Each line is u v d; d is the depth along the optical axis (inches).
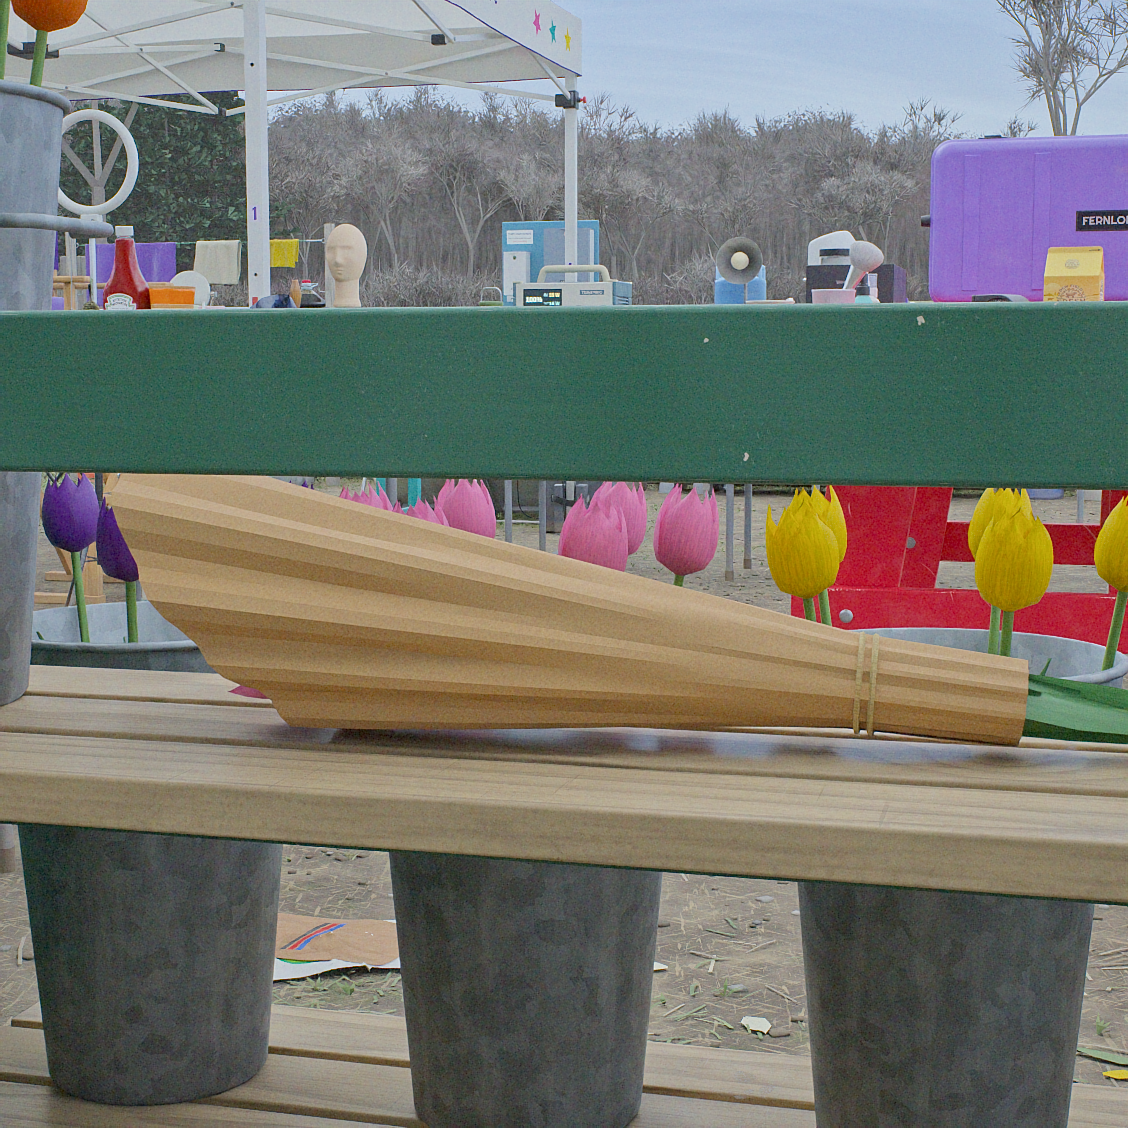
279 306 158.70
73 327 27.04
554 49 278.55
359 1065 49.34
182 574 31.77
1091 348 23.32
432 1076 44.66
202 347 26.53
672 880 103.17
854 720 31.55
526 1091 43.63
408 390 25.78
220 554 31.88
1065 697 31.64
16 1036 51.48
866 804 28.52
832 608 118.23
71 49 260.97
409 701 32.35
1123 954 90.34
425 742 33.13
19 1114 46.20
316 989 85.31
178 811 30.14
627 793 29.26
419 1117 45.97
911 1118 41.12
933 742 33.52
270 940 48.47
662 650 31.55
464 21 296.91
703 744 32.91
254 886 47.25
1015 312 23.52
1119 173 148.37
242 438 26.51
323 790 29.50
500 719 32.31
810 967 42.91
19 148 34.89
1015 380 23.61
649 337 24.80
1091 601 113.96
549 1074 43.60
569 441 25.24
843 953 41.50
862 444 24.20
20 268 35.36
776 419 24.46
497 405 25.46
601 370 25.02
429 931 43.80
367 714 32.51
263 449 26.45
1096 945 91.72
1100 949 91.10
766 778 30.27
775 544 40.33
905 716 31.40
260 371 26.34
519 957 42.99
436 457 25.77
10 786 30.92
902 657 31.67
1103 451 23.41
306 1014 53.16
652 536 297.29
